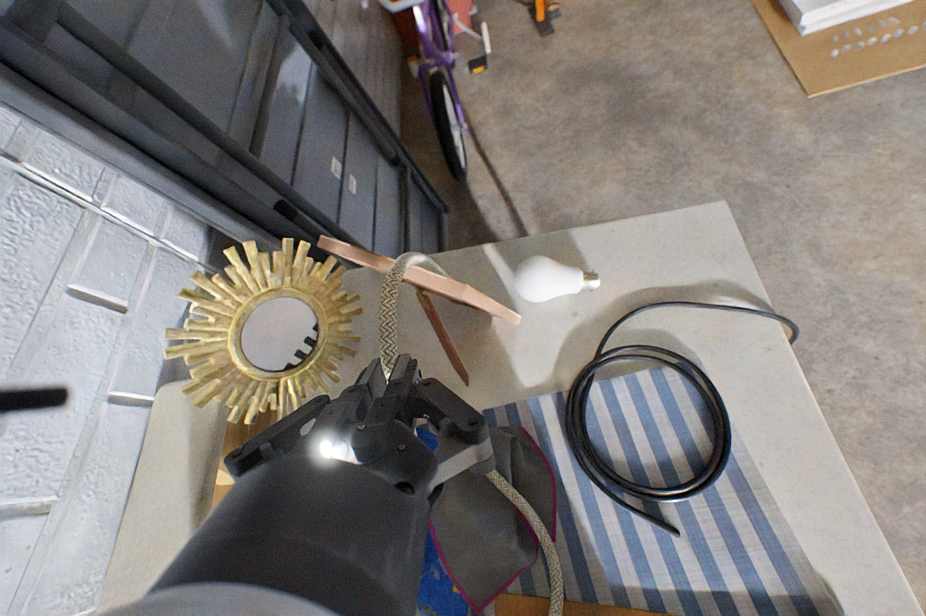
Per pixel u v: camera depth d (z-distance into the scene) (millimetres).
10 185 406
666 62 1528
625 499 387
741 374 404
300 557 91
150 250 536
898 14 1320
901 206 1094
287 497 106
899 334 982
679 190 1298
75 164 462
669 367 420
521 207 1453
